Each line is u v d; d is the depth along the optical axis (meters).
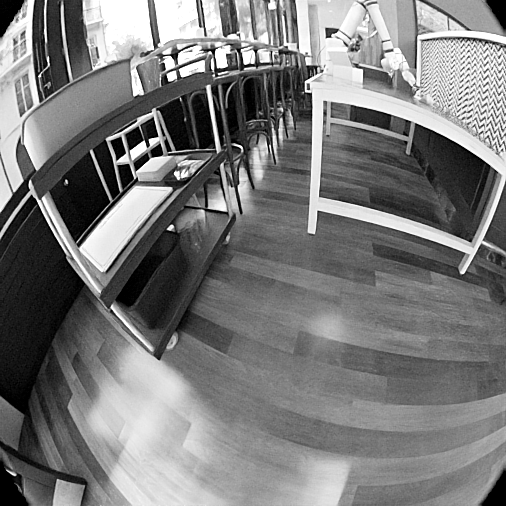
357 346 0.760
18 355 0.455
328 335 0.821
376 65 2.536
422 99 0.754
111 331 0.927
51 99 0.203
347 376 0.689
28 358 0.547
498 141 0.332
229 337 0.879
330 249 1.138
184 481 0.473
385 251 1.066
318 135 0.839
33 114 0.166
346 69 0.921
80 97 0.289
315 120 0.801
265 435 0.597
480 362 0.439
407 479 0.318
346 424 0.567
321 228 1.260
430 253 0.987
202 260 0.974
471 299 0.686
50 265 0.815
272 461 0.528
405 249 1.048
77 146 0.292
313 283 1.008
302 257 1.127
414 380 0.583
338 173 1.704
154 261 1.006
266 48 2.262
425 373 0.579
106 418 0.602
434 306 0.764
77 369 0.747
